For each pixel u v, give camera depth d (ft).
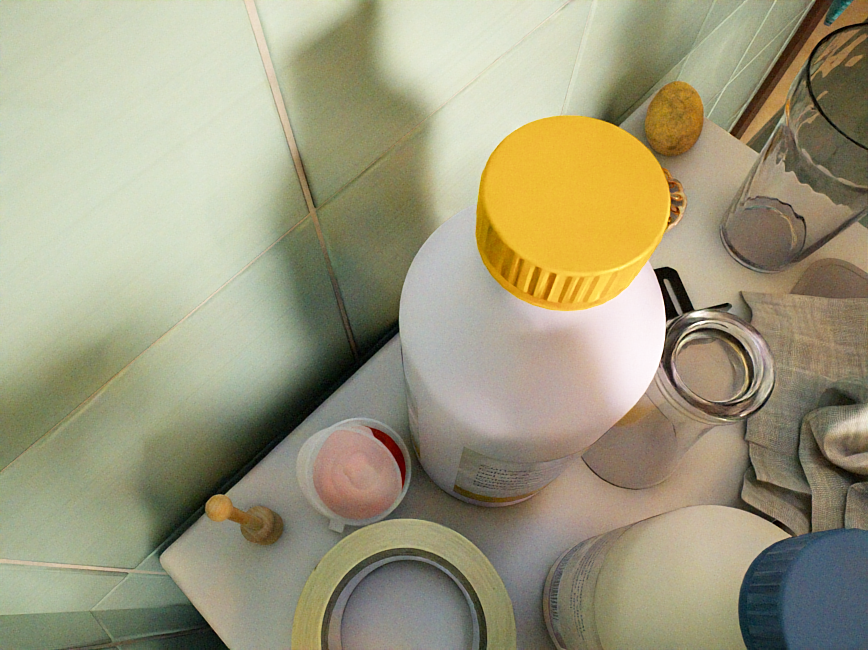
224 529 1.320
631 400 0.756
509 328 0.675
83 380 0.823
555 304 0.606
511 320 0.669
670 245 1.556
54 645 1.147
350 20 0.740
